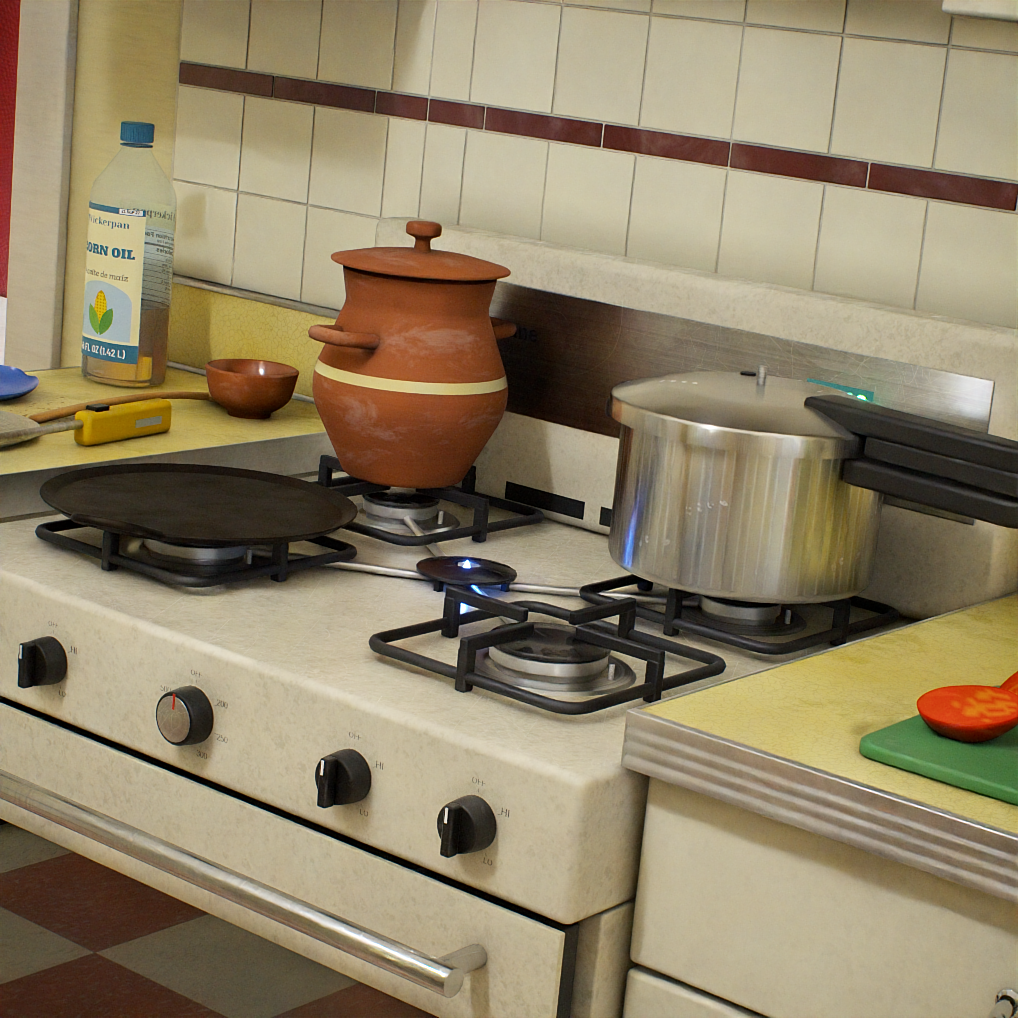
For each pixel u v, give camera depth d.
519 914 1.676
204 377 2.728
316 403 2.269
